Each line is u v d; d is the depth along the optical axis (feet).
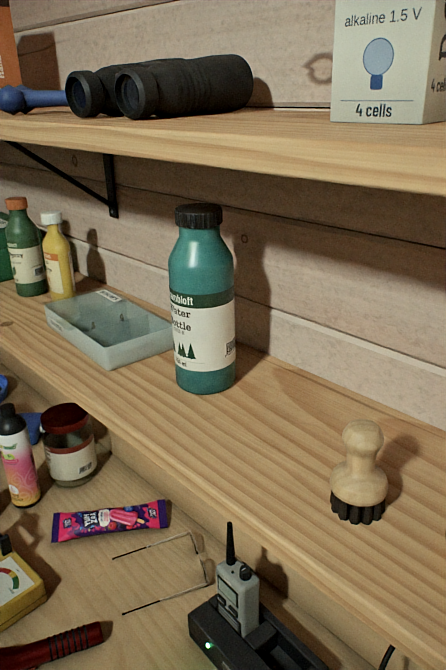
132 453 3.654
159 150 1.322
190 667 2.465
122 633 2.628
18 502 3.396
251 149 1.101
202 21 2.138
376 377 2.024
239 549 2.996
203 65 1.724
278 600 2.769
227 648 2.373
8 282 3.405
